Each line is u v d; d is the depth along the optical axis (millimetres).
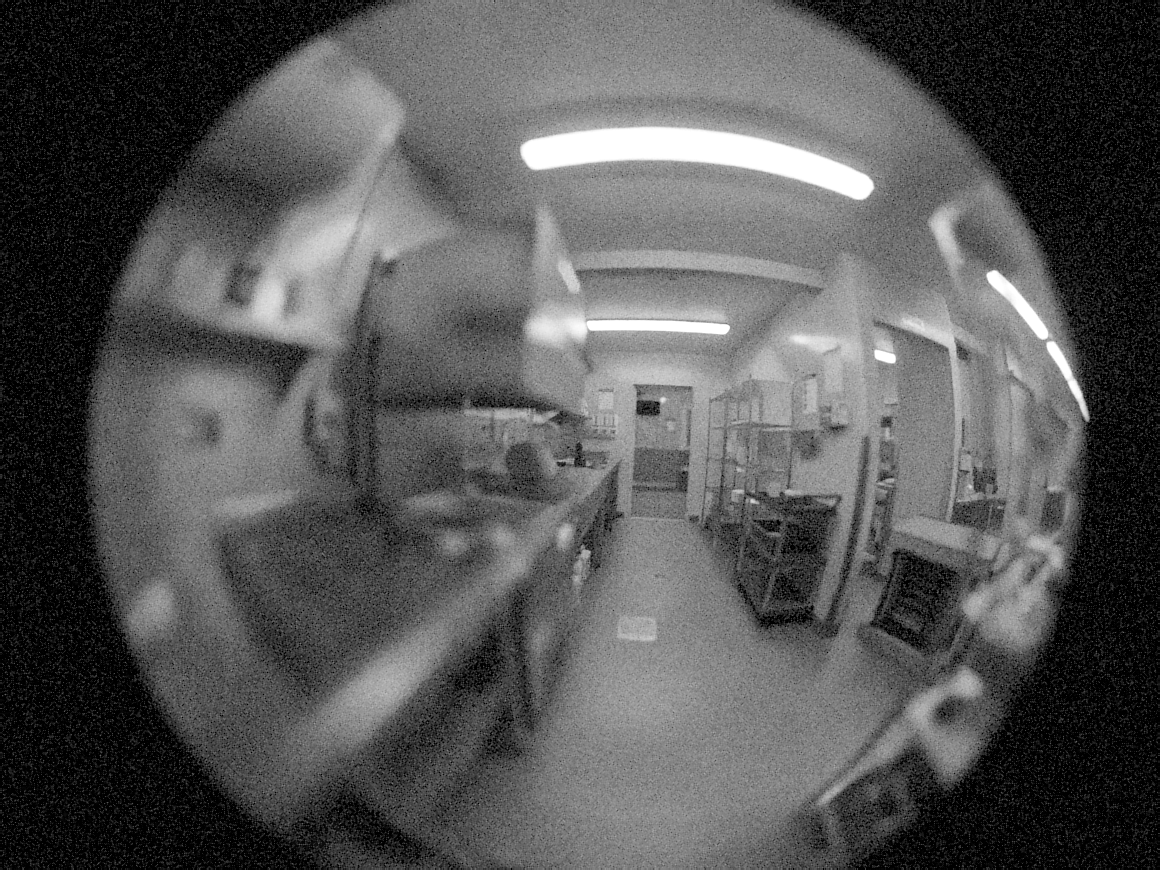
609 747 782
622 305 2568
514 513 1357
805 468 1869
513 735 701
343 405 783
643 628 1653
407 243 913
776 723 754
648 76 410
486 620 490
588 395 4298
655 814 445
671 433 7104
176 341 163
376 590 312
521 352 701
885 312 1073
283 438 561
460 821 358
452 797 453
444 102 467
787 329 2081
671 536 3485
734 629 1554
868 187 516
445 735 476
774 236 1218
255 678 133
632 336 3452
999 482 872
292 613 247
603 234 1497
